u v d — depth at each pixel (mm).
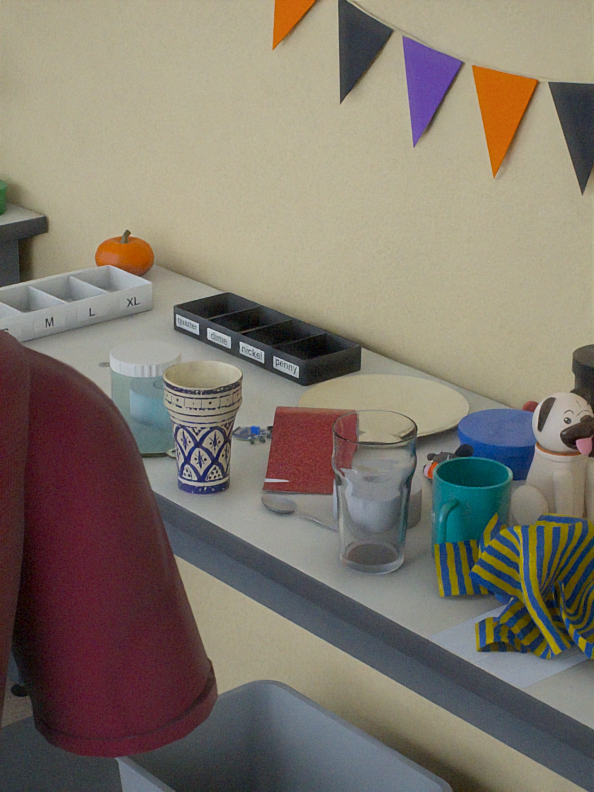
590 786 1787
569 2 2217
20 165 3229
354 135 2560
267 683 2767
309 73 2601
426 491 2177
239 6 2683
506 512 1983
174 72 2835
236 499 2152
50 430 1060
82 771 2914
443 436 2326
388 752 2599
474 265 2441
